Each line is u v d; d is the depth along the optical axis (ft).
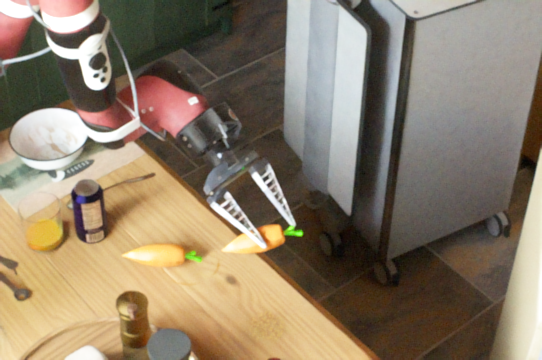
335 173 9.049
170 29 11.629
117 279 6.441
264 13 12.740
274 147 11.044
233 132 6.402
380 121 8.782
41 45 10.558
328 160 9.069
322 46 8.381
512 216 10.421
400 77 8.231
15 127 7.112
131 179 7.012
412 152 8.794
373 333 9.351
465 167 9.304
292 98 9.317
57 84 10.986
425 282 9.787
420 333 9.361
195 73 11.884
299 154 9.570
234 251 6.343
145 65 11.968
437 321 9.461
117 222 6.790
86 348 5.653
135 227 6.755
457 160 9.180
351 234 10.197
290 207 10.433
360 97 8.227
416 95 8.378
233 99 11.577
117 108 6.074
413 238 9.564
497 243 10.157
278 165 10.853
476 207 9.778
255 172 6.369
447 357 9.176
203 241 6.686
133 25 11.238
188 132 6.241
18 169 7.080
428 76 8.311
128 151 7.234
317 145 9.051
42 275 6.442
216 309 6.300
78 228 6.562
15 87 10.629
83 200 6.385
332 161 9.025
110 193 6.965
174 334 5.507
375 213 9.396
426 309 9.558
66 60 5.594
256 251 6.337
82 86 5.734
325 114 8.760
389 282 9.632
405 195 9.108
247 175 10.737
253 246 6.307
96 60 5.603
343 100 8.491
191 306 6.310
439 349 9.237
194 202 6.928
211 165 6.308
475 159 9.307
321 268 9.881
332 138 8.884
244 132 11.198
